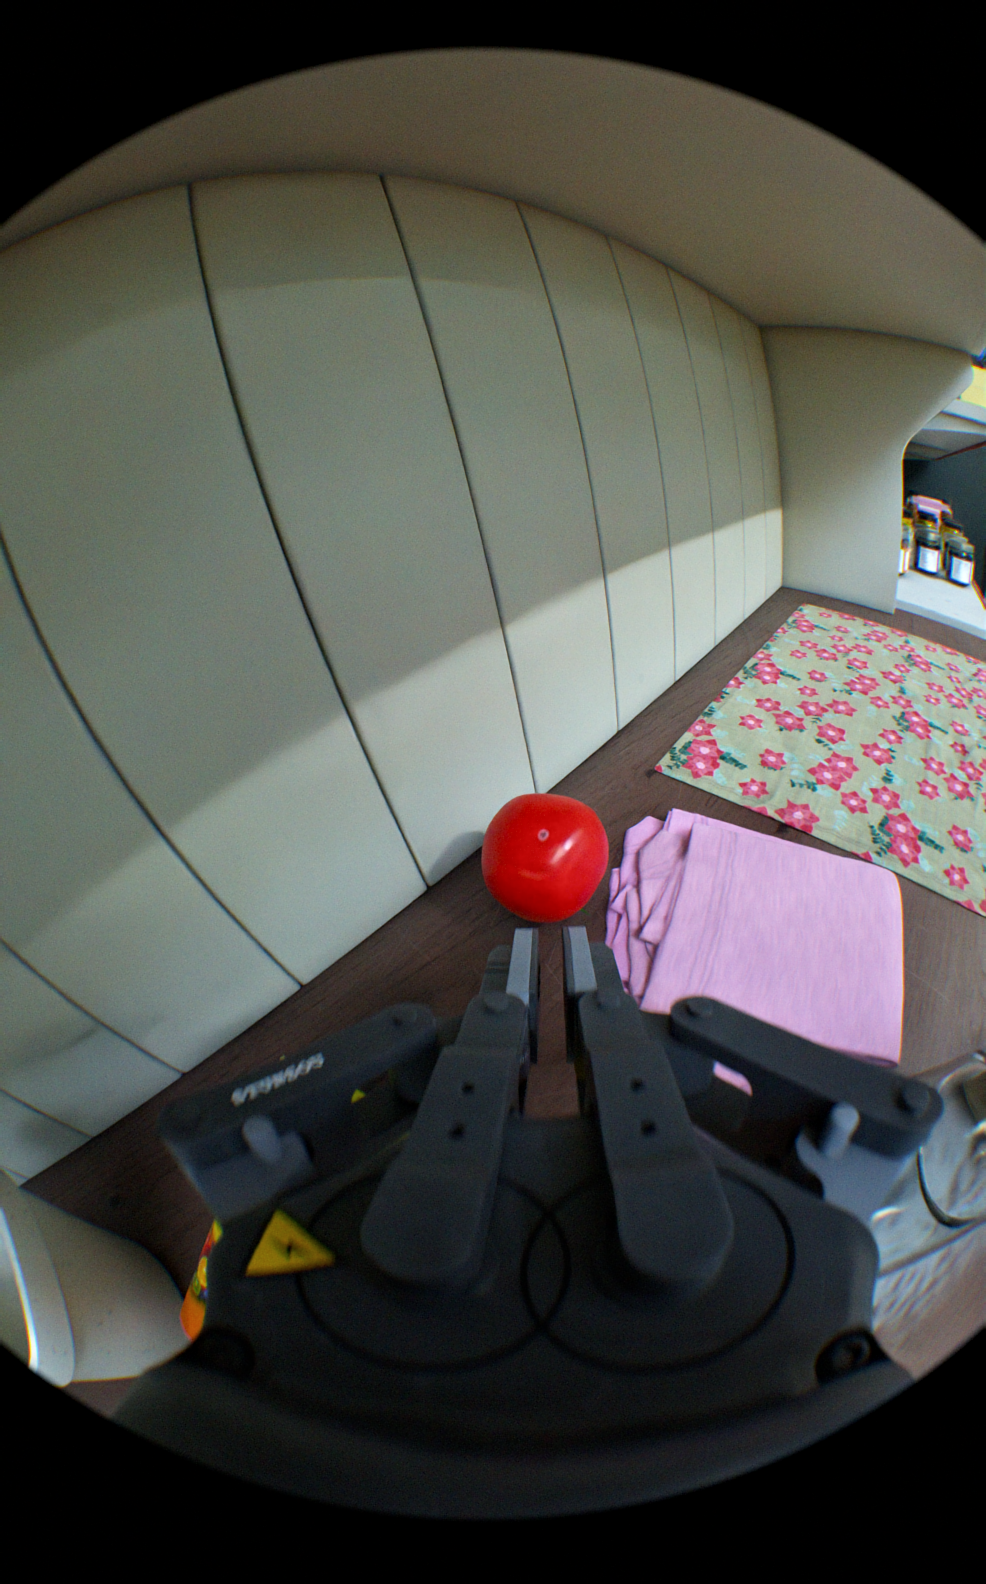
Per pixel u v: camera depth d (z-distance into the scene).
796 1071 0.052
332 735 0.189
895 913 0.155
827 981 0.147
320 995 0.220
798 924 0.172
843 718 0.294
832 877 0.182
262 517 0.134
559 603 0.251
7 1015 0.107
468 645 0.220
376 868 0.232
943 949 0.141
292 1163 0.051
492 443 0.181
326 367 0.119
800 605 0.483
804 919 0.172
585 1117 0.056
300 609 0.159
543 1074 0.168
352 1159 0.066
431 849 0.254
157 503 0.107
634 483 0.257
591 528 0.246
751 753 0.291
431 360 0.142
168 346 0.078
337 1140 0.064
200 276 0.065
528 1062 0.088
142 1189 0.126
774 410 0.381
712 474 0.320
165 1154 0.145
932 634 0.370
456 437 0.171
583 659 0.284
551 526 0.225
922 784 0.221
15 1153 0.100
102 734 0.123
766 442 0.386
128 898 0.146
